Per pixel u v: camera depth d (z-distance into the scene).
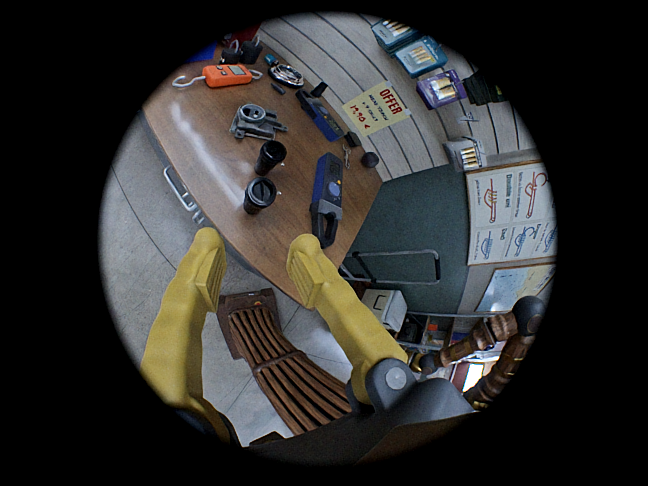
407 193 0.585
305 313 1.265
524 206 0.190
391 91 0.267
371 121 0.398
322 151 0.341
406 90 0.239
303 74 0.306
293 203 0.271
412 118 0.316
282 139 0.258
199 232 0.055
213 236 0.059
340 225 0.357
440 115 0.243
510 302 0.448
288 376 0.342
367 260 1.152
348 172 0.408
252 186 0.156
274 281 0.231
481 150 0.182
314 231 0.278
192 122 0.117
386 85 0.255
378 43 0.124
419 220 0.647
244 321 0.640
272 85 0.221
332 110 0.406
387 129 0.396
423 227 0.660
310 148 0.313
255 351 0.445
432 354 0.237
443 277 0.810
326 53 0.209
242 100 0.179
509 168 0.180
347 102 0.370
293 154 0.277
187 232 0.661
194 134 0.127
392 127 0.379
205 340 0.611
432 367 0.203
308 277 0.071
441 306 1.074
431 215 0.584
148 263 0.413
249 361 0.391
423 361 0.234
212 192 0.166
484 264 0.503
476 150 0.194
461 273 0.682
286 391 0.268
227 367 0.650
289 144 0.271
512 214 0.256
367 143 0.483
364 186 0.462
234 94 0.162
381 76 0.233
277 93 0.242
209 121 0.141
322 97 0.377
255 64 0.173
